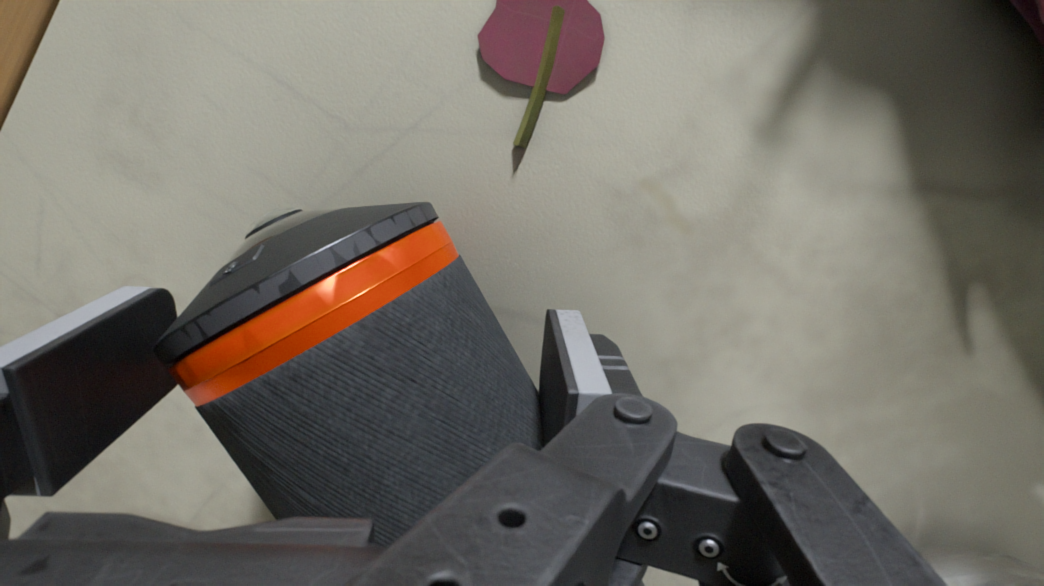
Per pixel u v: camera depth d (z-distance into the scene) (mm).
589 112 127
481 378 98
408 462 89
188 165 140
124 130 139
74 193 145
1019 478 141
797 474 62
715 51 121
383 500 89
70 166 143
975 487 143
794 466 64
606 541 51
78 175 144
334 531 51
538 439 106
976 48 116
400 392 89
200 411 94
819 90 121
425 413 90
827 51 119
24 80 138
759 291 134
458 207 136
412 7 125
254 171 139
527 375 116
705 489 66
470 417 95
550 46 121
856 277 131
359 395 86
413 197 137
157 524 50
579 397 78
